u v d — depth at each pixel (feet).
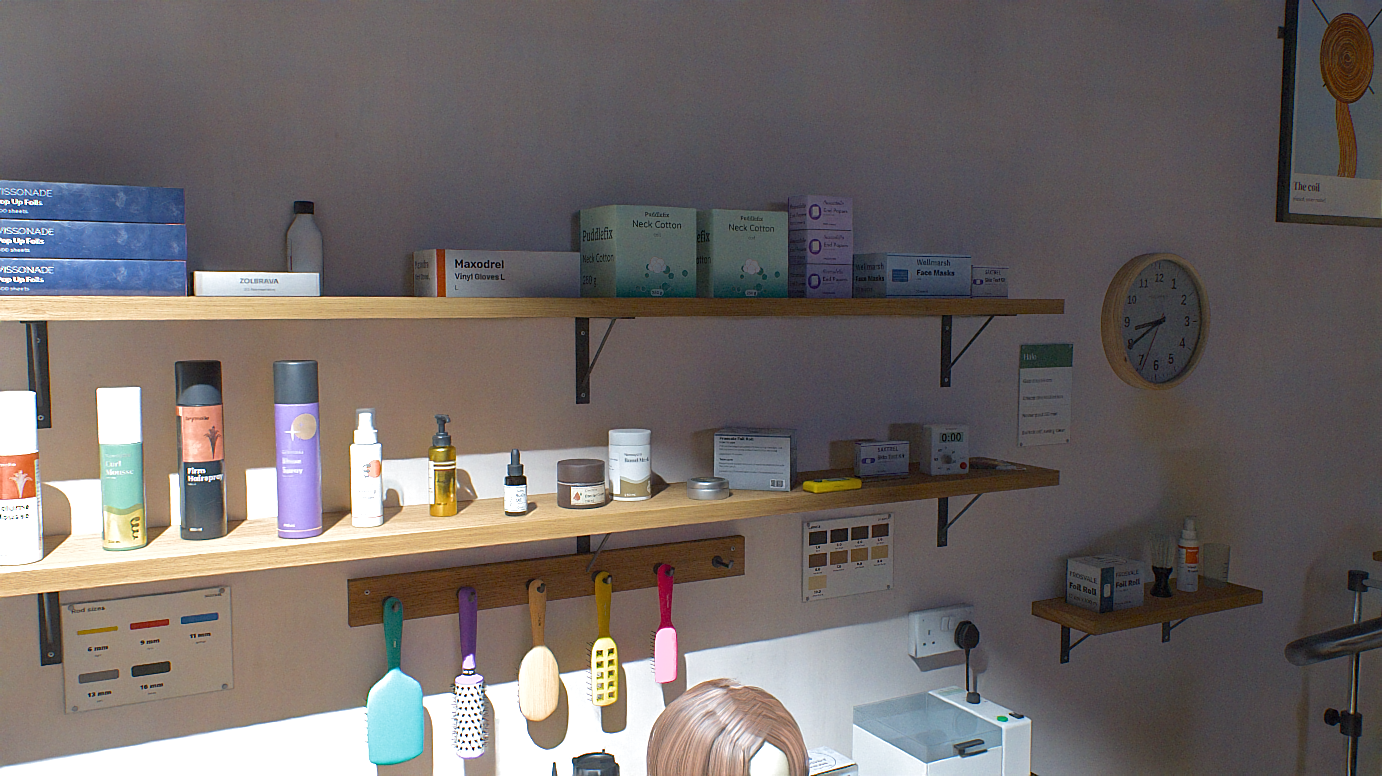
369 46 5.490
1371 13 9.151
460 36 5.697
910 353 7.212
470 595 5.694
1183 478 8.542
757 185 6.584
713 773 4.442
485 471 5.924
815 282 6.290
